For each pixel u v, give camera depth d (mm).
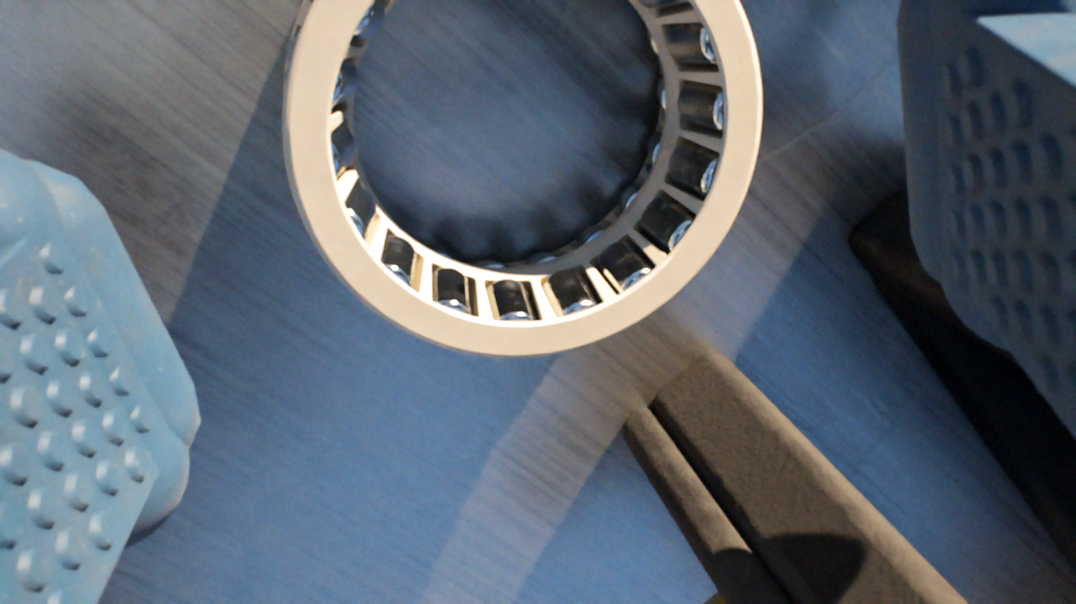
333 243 103
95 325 84
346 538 142
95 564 77
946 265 85
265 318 127
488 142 126
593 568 154
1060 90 57
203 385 128
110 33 111
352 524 141
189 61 114
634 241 119
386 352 133
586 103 127
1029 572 178
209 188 120
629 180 133
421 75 121
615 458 148
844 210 142
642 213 119
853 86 136
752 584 108
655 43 115
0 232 77
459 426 140
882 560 100
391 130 123
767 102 133
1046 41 62
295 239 124
